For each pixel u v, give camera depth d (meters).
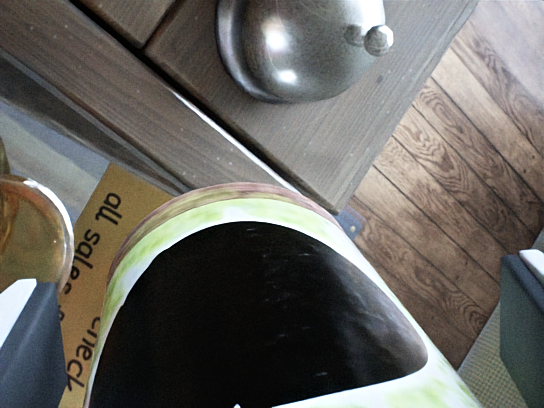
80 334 0.477
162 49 0.493
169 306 0.103
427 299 2.126
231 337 0.093
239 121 0.534
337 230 0.125
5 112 1.446
